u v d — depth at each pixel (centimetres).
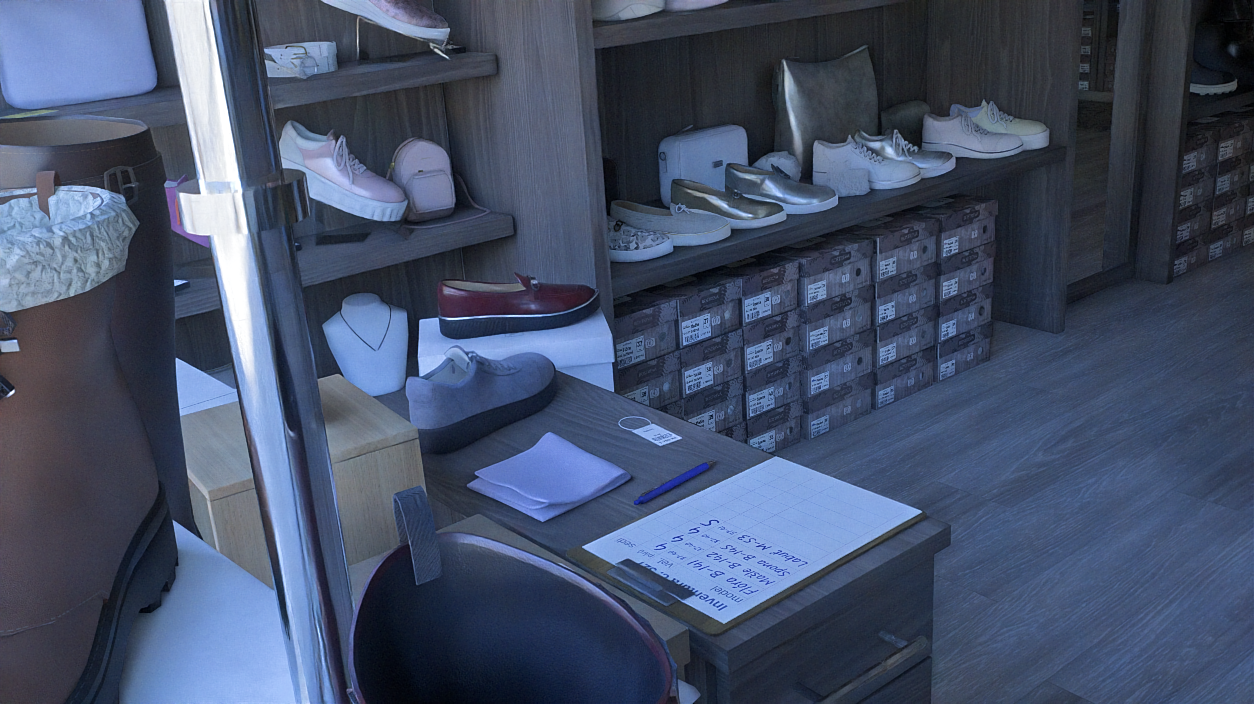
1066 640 208.1
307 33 238.1
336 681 41.0
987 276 325.4
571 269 241.7
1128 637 207.6
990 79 345.7
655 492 136.5
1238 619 210.4
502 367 160.6
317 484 38.8
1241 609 213.2
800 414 289.7
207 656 55.1
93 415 55.1
